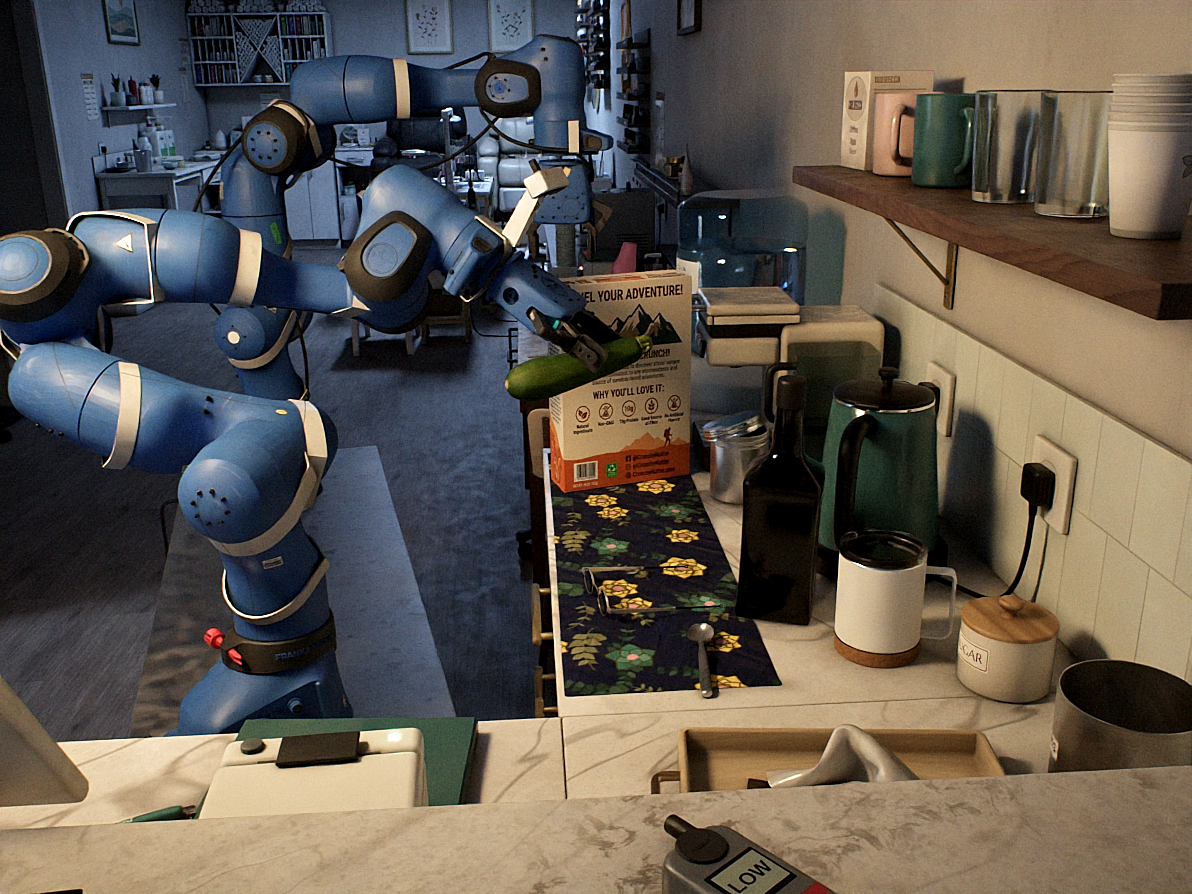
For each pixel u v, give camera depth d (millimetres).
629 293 1541
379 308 1335
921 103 1155
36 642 3065
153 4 8817
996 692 1052
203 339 6657
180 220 1285
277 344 1923
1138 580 1011
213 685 1261
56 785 716
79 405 1193
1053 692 1073
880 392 1280
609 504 1557
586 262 3744
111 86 7850
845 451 1212
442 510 3960
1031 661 1037
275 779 747
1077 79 1110
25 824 902
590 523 1491
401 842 571
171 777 960
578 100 1765
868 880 539
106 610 3245
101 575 3476
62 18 7044
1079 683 926
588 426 1580
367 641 1535
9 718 644
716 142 3180
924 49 1526
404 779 745
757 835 572
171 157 8199
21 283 1178
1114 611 1055
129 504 4060
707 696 1067
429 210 1320
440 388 5526
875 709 1047
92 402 1192
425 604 3252
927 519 1296
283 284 1392
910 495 1276
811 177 1386
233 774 753
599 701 1067
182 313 7419
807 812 589
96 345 1312
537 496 2987
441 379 5692
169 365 6054
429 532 3769
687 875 510
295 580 1236
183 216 1291
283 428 1219
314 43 9814
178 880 546
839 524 1234
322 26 9795
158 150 8388
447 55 10188
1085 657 1114
